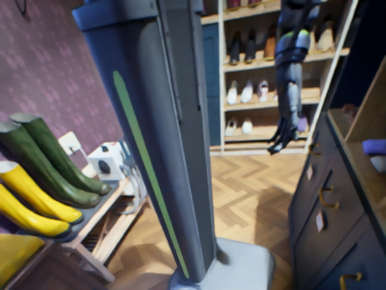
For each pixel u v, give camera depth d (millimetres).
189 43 280
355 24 1215
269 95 1577
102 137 1323
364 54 620
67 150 1086
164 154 317
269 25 1378
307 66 1507
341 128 631
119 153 1057
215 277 743
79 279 886
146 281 1086
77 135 1139
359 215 415
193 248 544
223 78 1482
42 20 892
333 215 558
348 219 459
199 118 364
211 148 1908
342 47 1269
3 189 720
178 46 262
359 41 601
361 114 508
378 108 491
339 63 1431
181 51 270
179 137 323
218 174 1730
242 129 1786
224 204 1443
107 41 217
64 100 1038
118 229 1223
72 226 903
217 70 1425
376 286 336
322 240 613
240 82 1665
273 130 1750
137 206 1240
